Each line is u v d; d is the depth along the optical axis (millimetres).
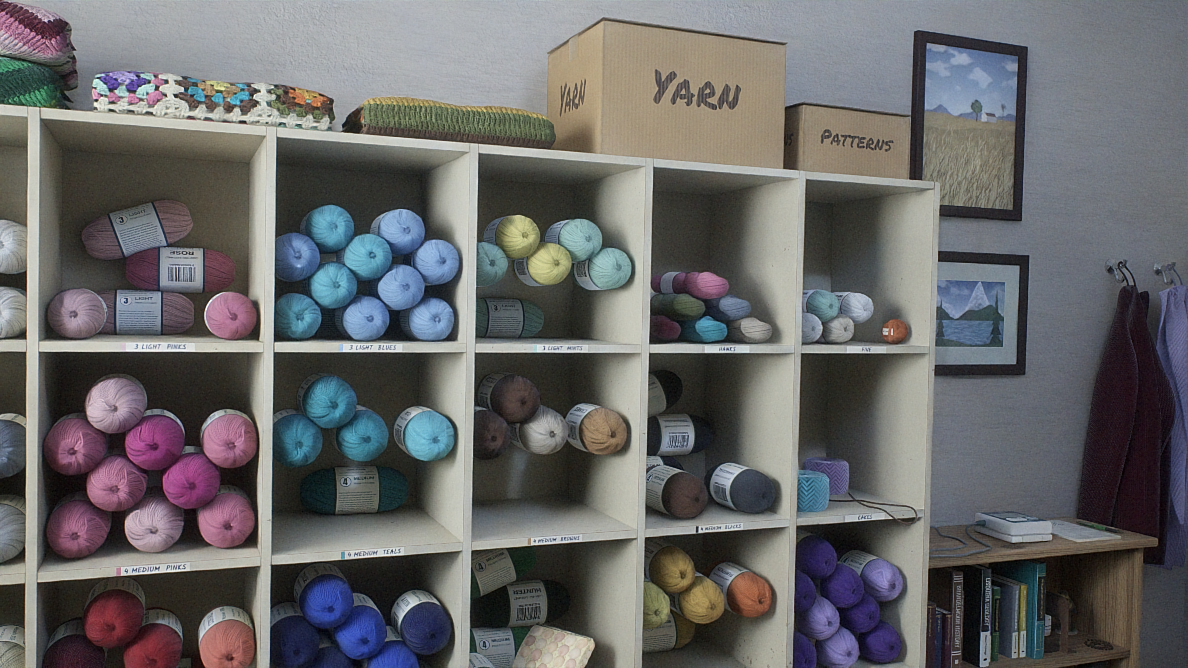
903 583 2220
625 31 1904
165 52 1919
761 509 2034
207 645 1672
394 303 1752
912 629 2192
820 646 2157
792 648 2045
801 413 2453
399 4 2083
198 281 1852
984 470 2715
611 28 1893
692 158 1967
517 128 1798
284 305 1684
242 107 1621
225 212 1941
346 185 2025
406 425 1820
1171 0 2921
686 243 2319
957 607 2388
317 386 1717
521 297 2173
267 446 1646
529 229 1831
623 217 1975
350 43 2048
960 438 2681
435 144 1735
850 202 2404
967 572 2460
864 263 2353
